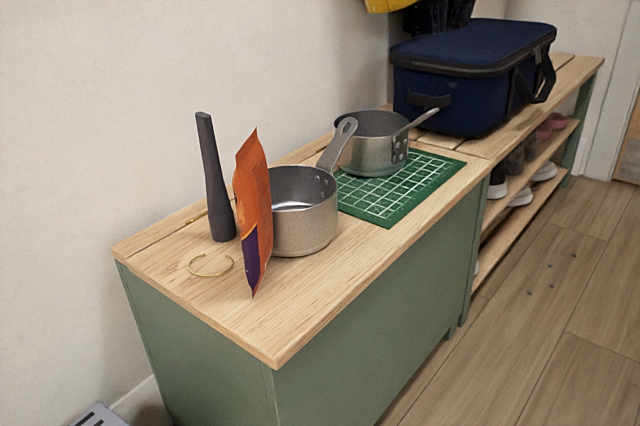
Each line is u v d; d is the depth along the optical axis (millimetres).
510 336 1108
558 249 1380
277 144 957
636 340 1081
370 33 1087
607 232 1441
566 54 1499
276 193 741
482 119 921
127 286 729
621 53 1500
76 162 649
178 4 694
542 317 1155
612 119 1598
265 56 859
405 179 832
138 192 740
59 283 684
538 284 1256
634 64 1491
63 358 726
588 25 1538
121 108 676
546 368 1026
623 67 1513
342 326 640
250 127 884
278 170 723
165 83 718
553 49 1635
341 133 714
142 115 705
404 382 925
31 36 560
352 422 777
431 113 728
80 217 678
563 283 1255
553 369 1023
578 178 1734
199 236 713
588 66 1378
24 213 616
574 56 1495
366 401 797
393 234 696
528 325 1135
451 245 890
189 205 792
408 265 755
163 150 752
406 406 962
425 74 932
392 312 764
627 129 1627
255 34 825
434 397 977
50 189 633
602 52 1546
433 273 860
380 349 773
